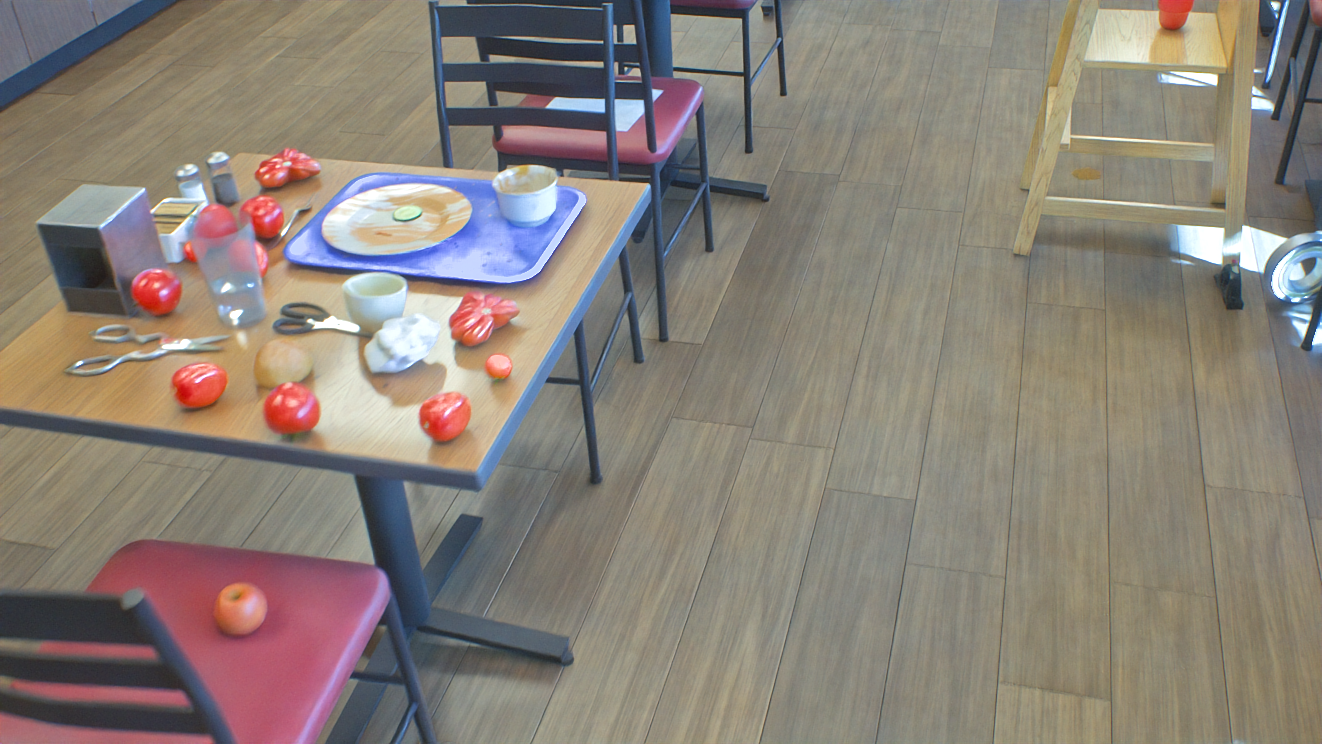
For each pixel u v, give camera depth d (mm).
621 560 2462
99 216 1788
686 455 2714
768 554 2455
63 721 1425
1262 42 4390
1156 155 3455
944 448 2689
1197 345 2946
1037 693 2147
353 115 4282
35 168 4069
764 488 2613
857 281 3252
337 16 5098
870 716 2126
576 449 2750
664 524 2540
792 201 3623
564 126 2673
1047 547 2431
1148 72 4233
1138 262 3257
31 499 2707
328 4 5223
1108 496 2540
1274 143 3762
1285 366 2862
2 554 2569
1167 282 3172
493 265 1916
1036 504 2531
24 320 3308
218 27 5066
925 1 4890
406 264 1932
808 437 2742
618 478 2663
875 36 4621
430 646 2305
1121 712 2106
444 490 2661
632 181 3695
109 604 1250
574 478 2671
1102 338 2989
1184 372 2863
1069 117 3256
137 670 1335
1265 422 2704
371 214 2052
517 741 2122
